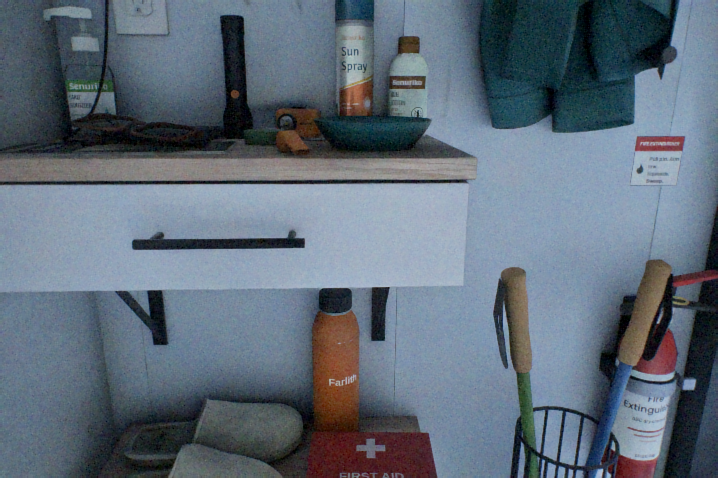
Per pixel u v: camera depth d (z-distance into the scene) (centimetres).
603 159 77.3
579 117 65.5
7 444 57.4
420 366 85.4
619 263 82.1
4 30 57.5
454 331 83.9
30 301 62.0
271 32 70.2
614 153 77.1
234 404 79.5
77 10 63.0
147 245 46.3
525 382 70.1
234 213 49.6
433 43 71.6
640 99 75.1
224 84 71.8
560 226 79.9
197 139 62.8
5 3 57.7
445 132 75.1
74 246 49.7
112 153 49.7
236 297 80.5
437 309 82.7
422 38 71.4
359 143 52.8
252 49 70.7
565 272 82.0
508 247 80.4
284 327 82.3
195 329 81.6
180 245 46.4
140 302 80.0
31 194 48.2
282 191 49.3
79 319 73.8
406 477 65.8
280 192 49.3
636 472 82.1
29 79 62.2
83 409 74.7
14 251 49.6
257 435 75.6
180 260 50.6
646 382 77.9
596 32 61.0
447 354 85.0
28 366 61.5
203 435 74.9
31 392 62.0
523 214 79.1
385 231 50.8
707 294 81.9
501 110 67.9
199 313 80.9
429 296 82.0
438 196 50.1
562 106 66.6
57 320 68.0
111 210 49.0
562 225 79.8
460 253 51.8
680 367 87.9
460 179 49.6
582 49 64.5
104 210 48.9
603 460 86.3
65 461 69.6
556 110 67.3
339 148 55.0
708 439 84.7
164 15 68.5
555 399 88.4
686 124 76.5
